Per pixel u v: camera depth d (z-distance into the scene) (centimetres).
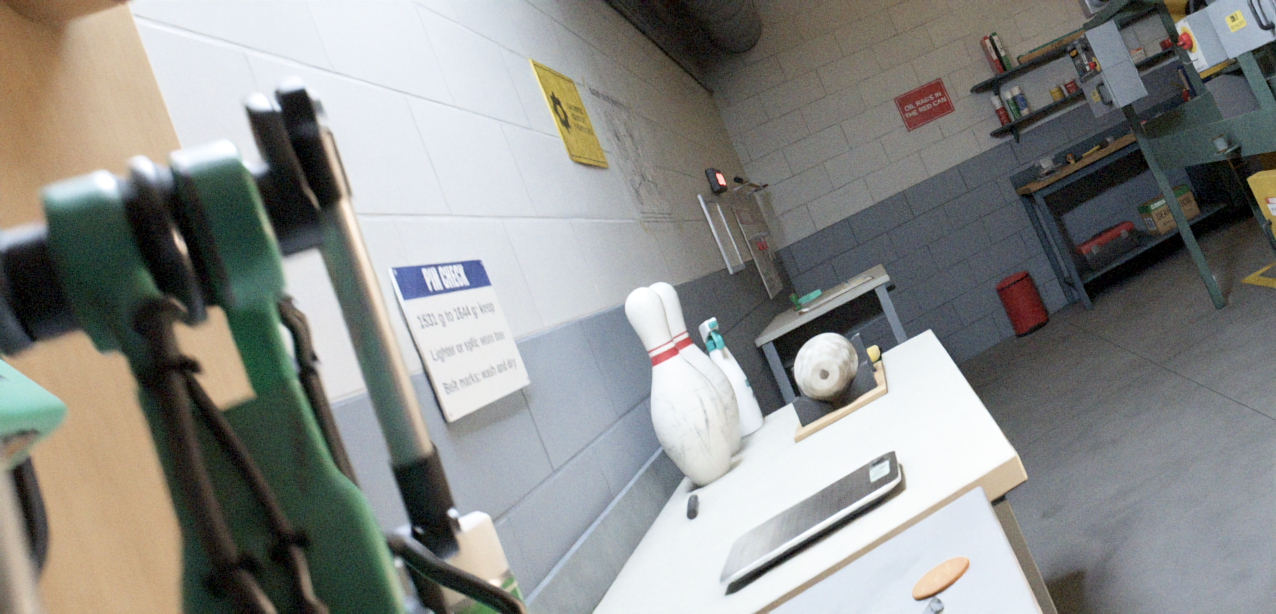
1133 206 698.0
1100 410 403.2
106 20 84.0
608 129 274.9
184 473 29.0
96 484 63.5
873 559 90.5
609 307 201.3
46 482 60.2
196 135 92.2
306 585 28.4
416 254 126.2
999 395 510.0
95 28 82.2
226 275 33.9
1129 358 460.8
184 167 34.1
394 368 41.0
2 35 72.0
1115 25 439.4
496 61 197.7
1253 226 632.2
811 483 139.7
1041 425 421.9
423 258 127.7
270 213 35.4
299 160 38.5
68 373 65.1
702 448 174.2
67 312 31.8
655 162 327.0
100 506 63.1
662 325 179.8
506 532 117.9
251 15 111.4
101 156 76.5
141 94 84.3
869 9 679.0
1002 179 677.4
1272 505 254.5
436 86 158.9
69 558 59.5
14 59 72.1
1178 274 595.9
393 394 40.9
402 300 115.9
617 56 343.5
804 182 642.4
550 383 152.1
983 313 654.2
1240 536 246.5
